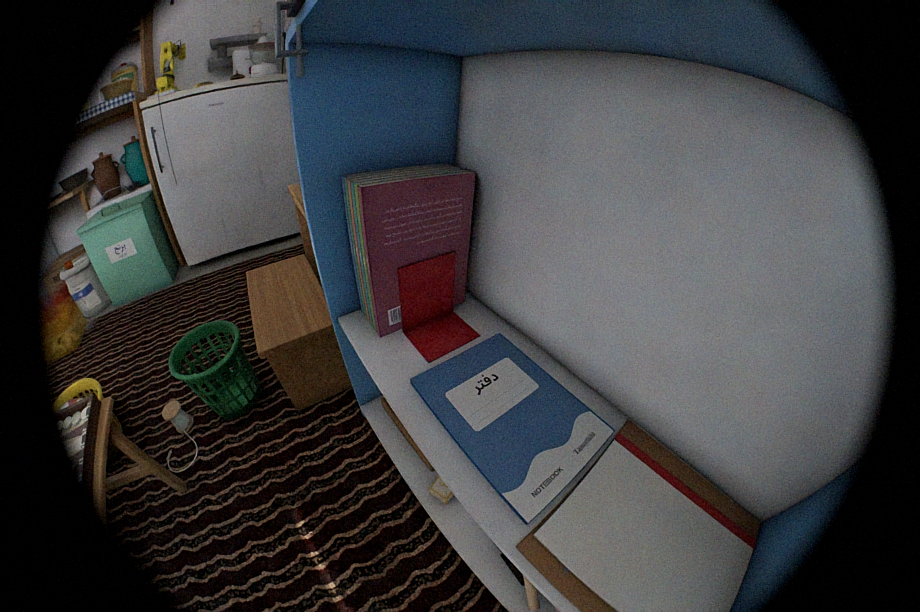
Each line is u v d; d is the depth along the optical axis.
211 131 0.857
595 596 0.173
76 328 0.589
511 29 0.203
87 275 0.675
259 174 1.097
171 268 1.013
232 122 0.898
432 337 0.443
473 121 0.391
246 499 0.440
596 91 0.242
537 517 0.243
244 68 1.003
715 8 0.072
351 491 0.507
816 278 0.140
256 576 0.322
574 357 0.395
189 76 0.926
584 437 0.311
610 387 0.358
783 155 0.136
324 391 0.667
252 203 1.141
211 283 1.033
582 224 0.318
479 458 0.286
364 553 0.410
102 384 0.520
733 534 0.192
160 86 0.633
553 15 0.154
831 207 0.116
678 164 0.211
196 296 0.950
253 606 0.273
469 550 0.399
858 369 0.112
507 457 0.289
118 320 0.756
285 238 1.414
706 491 0.245
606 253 0.306
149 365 0.639
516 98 0.319
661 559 0.190
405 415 0.332
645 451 0.298
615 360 0.340
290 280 0.692
